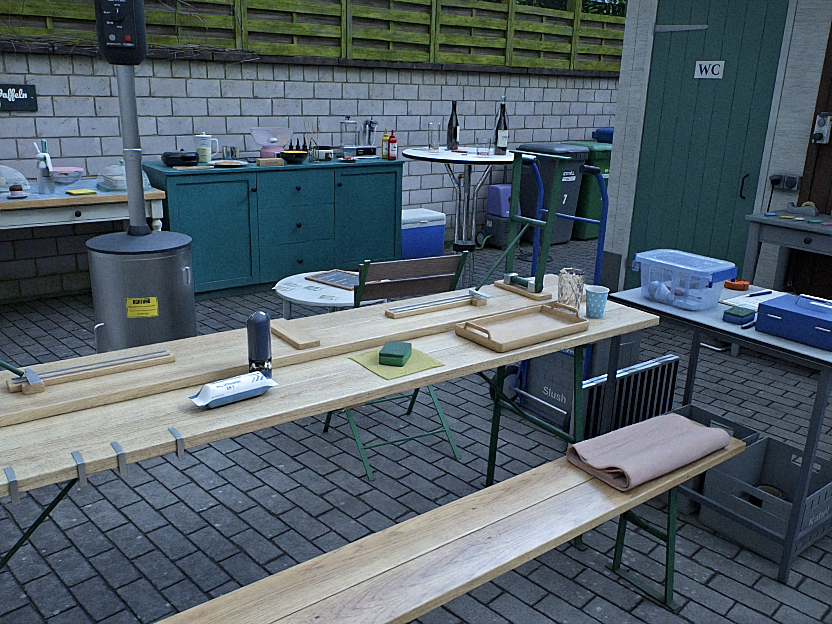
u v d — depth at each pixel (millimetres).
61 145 4643
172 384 1640
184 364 1721
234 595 1435
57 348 3969
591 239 7206
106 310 2767
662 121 4781
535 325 2147
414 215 6023
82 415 1514
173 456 2892
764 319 2216
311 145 5155
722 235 4570
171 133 5028
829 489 2423
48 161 4095
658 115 4797
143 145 4939
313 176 5092
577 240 7143
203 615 1380
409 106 6124
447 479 2788
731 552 2403
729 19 4315
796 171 4142
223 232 4816
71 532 2398
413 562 1550
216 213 4753
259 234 4965
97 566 2238
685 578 2268
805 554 2404
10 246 4622
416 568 1531
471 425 3235
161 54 4818
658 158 4849
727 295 2620
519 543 1625
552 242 6848
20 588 2135
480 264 6084
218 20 5103
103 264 2709
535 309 2249
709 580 2268
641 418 3066
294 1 5393
